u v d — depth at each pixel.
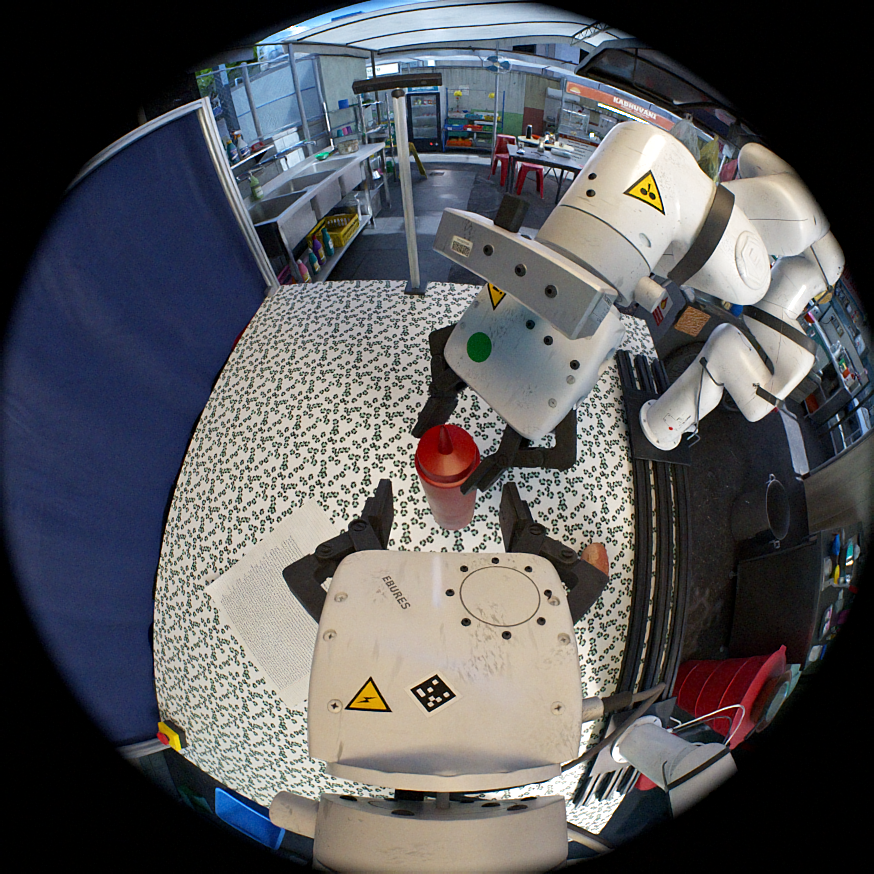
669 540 0.477
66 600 0.169
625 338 0.729
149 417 0.489
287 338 0.753
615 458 0.586
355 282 0.839
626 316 0.769
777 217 0.073
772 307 0.208
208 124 0.258
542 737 0.052
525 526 0.155
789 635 0.420
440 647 0.083
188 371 0.594
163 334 0.488
